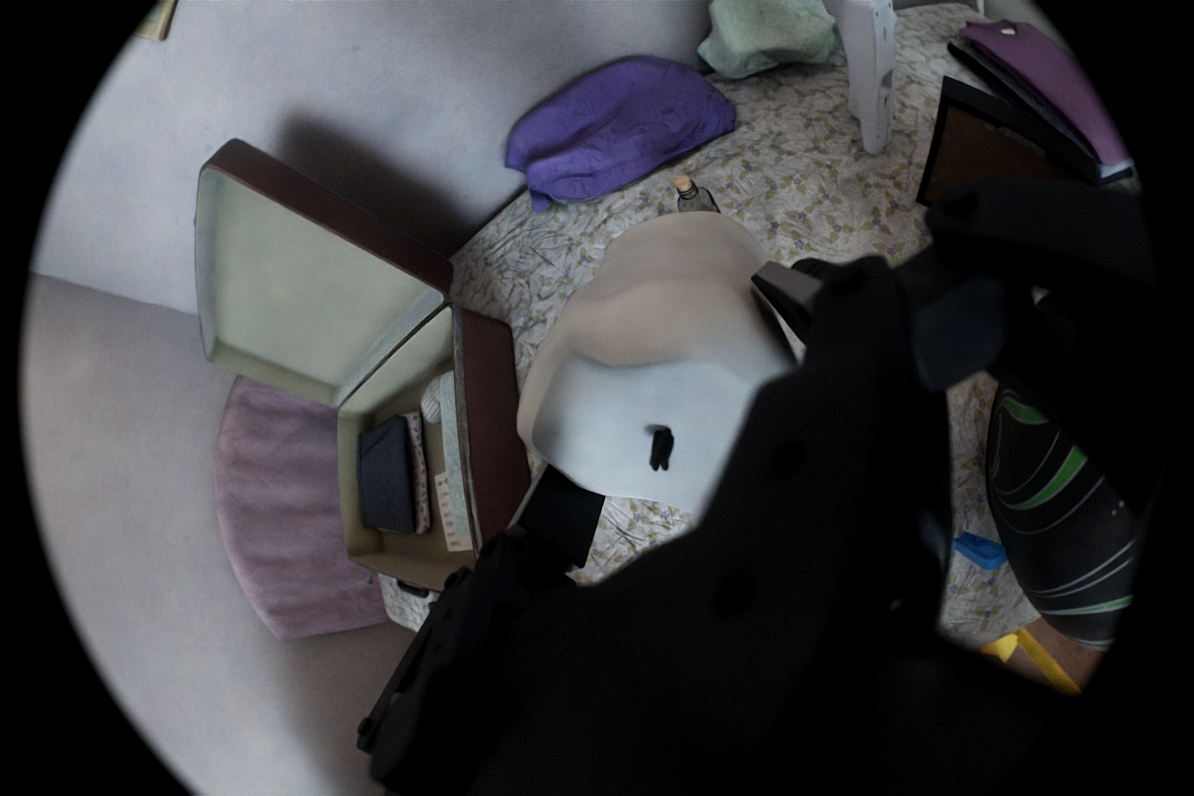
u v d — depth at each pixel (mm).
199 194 171
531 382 77
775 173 325
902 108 221
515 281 552
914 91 206
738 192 351
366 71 295
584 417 80
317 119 327
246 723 228
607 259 102
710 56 339
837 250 280
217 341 473
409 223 630
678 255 77
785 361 60
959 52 129
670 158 399
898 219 239
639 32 349
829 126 283
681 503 93
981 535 156
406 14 237
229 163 173
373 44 259
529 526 79
